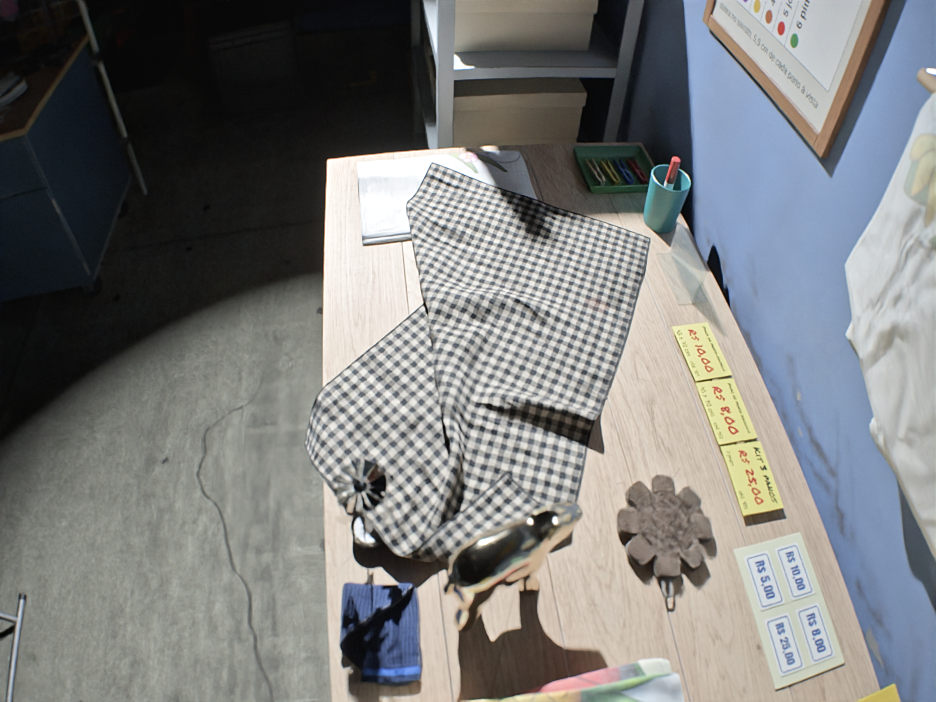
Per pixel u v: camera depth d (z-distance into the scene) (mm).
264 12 2375
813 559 709
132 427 1662
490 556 592
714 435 817
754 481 765
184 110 2678
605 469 785
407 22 3220
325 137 2508
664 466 788
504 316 923
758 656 640
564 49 1256
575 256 1010
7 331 1865
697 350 892
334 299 942
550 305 935
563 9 1177
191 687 1265
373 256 999
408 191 1084
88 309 1927
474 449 796
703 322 938
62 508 1499
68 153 1643
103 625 1327
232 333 1874
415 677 623
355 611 654
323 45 3048
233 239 2128
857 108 620
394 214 1050
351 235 1028
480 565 588
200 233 2148
